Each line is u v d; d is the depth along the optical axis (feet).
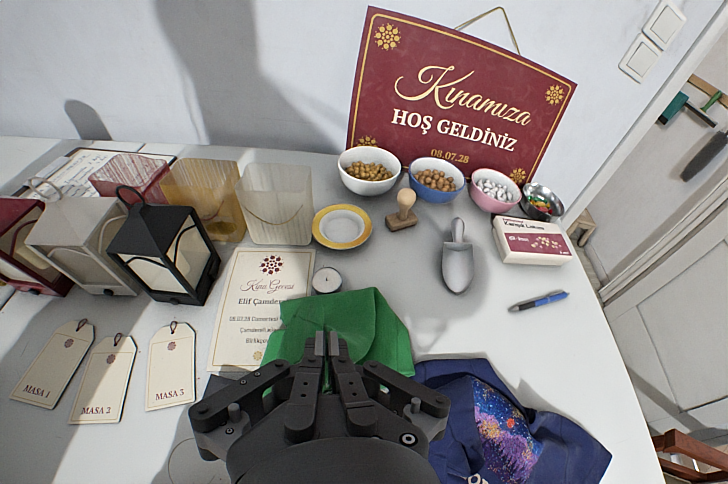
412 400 0.418
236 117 1.154
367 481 0.178
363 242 1.213
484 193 1.517
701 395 3.267
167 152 0.967
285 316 0.783
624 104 1.685
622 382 1.328
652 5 1.091
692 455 1.991
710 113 3.518
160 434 0.467
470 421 0.863
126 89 0.743
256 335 0.783
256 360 0.739
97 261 0.445
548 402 1.102
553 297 1.449
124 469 0.366
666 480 2.163
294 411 0.282
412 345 1.029
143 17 0.575
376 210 1.359
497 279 1.411
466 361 1.038
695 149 3.865
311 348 0.500
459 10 1.065
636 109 1.729
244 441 0.230
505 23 1.158
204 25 0.729
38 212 0.357
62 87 0.562
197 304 0.715
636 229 5.125
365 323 0.870
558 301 1.495
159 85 0.820
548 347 1.281
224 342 0.714
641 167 4.976
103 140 0.846
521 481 0.784
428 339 1.071
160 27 0.640
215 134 1.173
